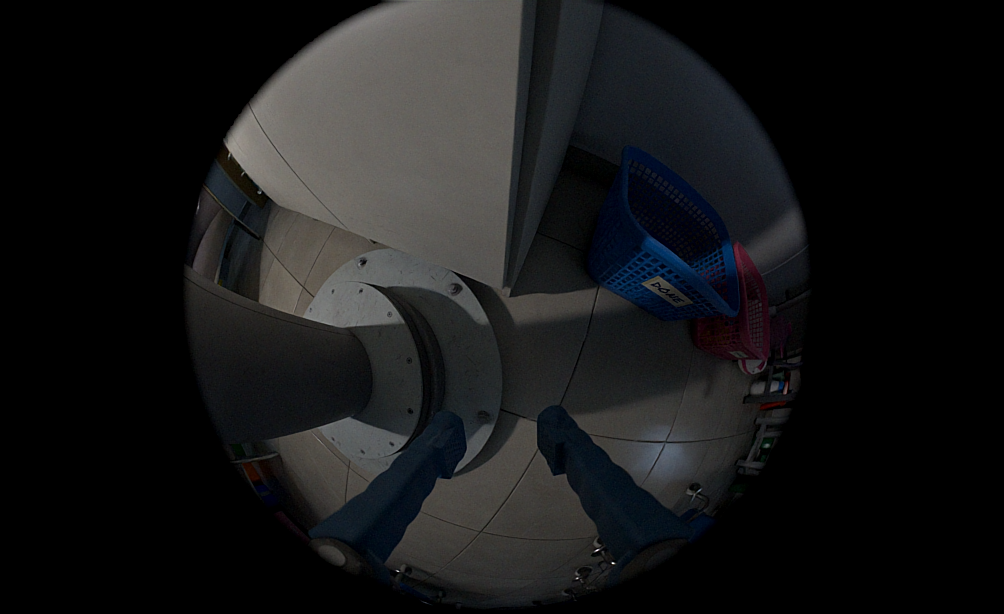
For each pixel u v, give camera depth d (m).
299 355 0.118
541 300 0.420
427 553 0.186
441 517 0.263
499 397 0.324
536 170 0.114
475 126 0.077
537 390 0.370
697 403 0.331
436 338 0.351
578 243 0.459
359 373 0.212
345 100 0.055
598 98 0.268
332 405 0.148
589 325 0.406
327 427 0.208
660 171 0.288
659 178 0.386
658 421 0.332
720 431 0.272
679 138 0.229
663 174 0.289
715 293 0.186
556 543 0.218
